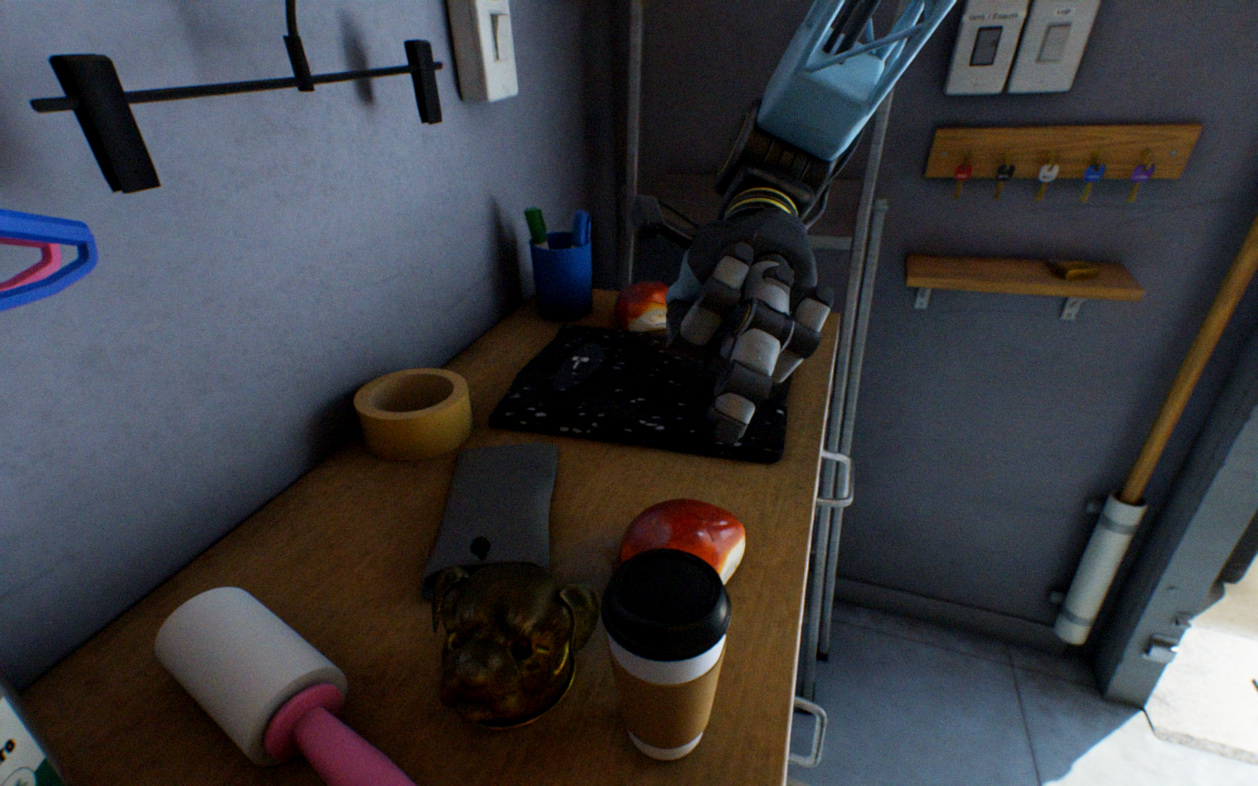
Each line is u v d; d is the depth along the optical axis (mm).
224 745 391
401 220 686
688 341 448
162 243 465
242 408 539
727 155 568
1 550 409
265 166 531
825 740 1311
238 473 545
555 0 946
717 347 453
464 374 766
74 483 438
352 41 600
